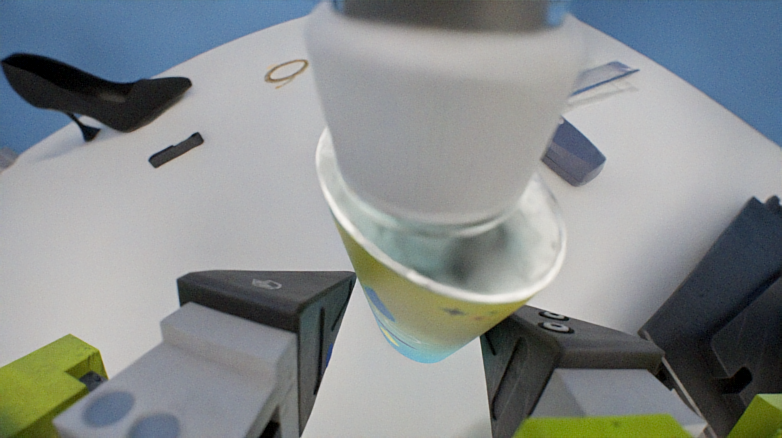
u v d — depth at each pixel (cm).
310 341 5.0
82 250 18.3
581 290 14.2
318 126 23.2
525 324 5.5
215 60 35.9
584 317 13.4
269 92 27.5
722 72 22.9
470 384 12.4
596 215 16.8
